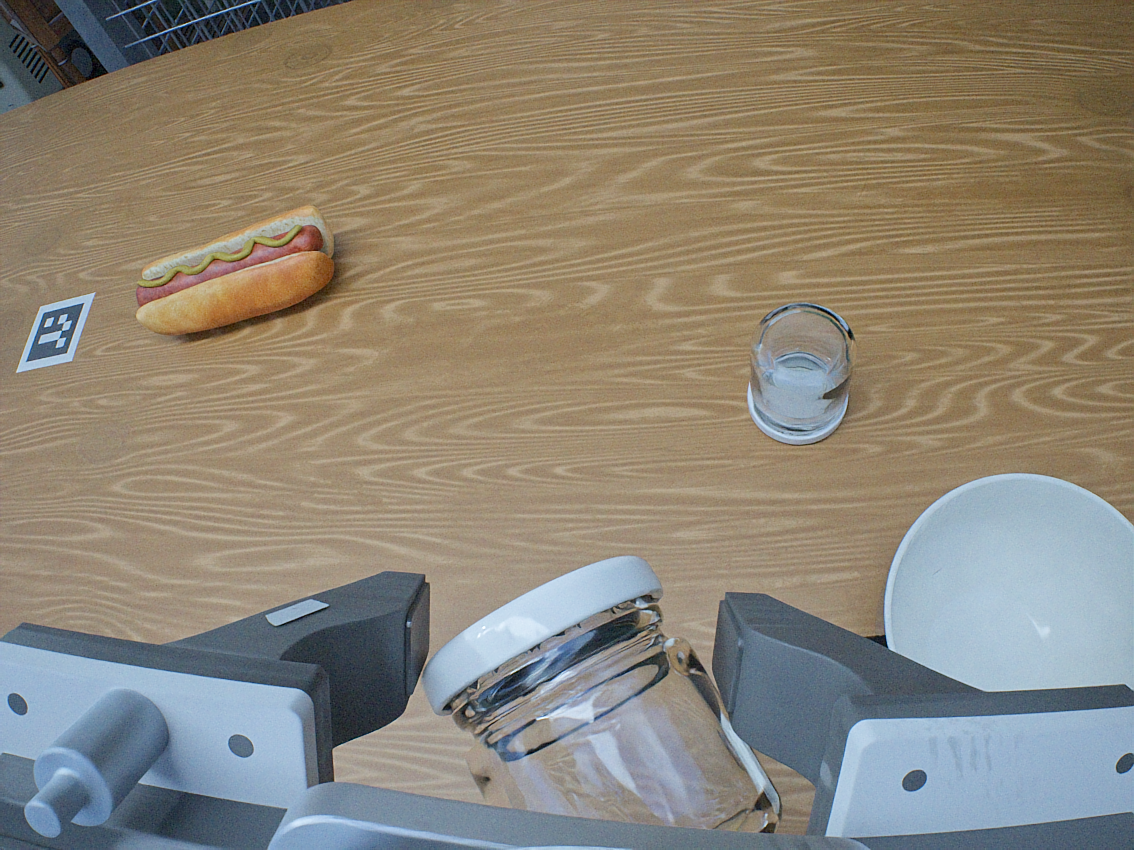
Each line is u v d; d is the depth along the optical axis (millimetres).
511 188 520
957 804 76
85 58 2305
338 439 451
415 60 619
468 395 447
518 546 397
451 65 604
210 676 77
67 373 532
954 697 83
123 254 582
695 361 428
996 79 488
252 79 664
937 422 383
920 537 304
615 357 439
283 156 593
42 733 74
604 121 535
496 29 617
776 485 385
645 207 488
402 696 132
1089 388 373
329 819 56
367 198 546
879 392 397
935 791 75
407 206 533
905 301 420
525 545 397
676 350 434
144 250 578
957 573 332
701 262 459
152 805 72
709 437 405
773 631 128
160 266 496
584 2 613
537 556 393
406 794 60
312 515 430
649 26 580
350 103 608
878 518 367
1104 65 479
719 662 145
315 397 469
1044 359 386
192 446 472
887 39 526
